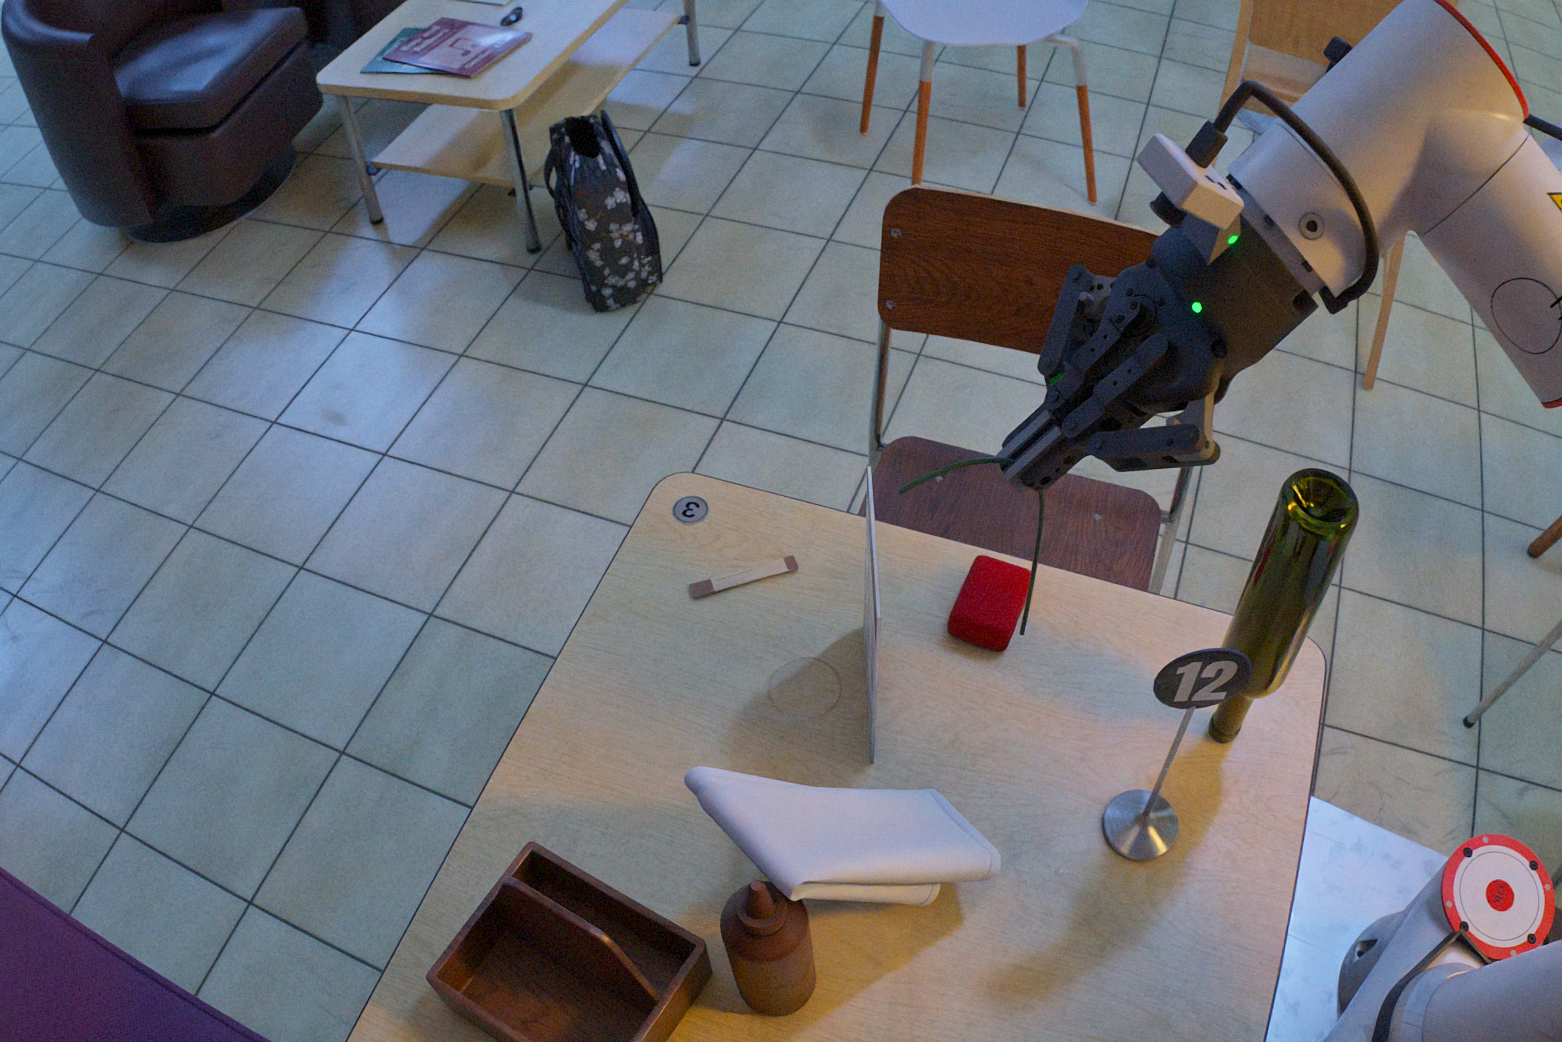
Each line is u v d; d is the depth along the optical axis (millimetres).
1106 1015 901
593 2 2700
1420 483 2191
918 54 3288
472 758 1945
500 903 921
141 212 2794
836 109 3107
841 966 947
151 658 2103
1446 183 465
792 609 1175
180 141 2687
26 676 2089
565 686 1134
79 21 2775
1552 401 482
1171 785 1027
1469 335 2461
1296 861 968
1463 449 2242
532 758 1087
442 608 2142
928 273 1517
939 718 1089
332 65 2619
